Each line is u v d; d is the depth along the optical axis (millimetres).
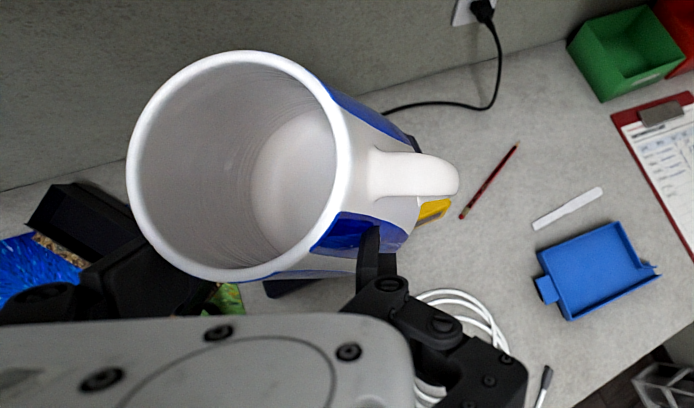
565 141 658
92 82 373
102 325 74
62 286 98
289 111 190
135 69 381
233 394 57
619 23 736
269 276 118
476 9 505
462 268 540
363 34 483
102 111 410
